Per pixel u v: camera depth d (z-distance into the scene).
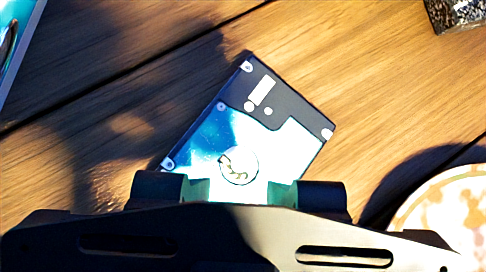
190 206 0.187
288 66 0.369
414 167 0.384
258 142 0.343
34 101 0.311
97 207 0.310
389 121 0.386
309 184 0.233
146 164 0.324
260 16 0.370
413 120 0.393
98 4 0.335
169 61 0.342
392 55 0.399
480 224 0.382
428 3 0.413
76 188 0.308
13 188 0.298
